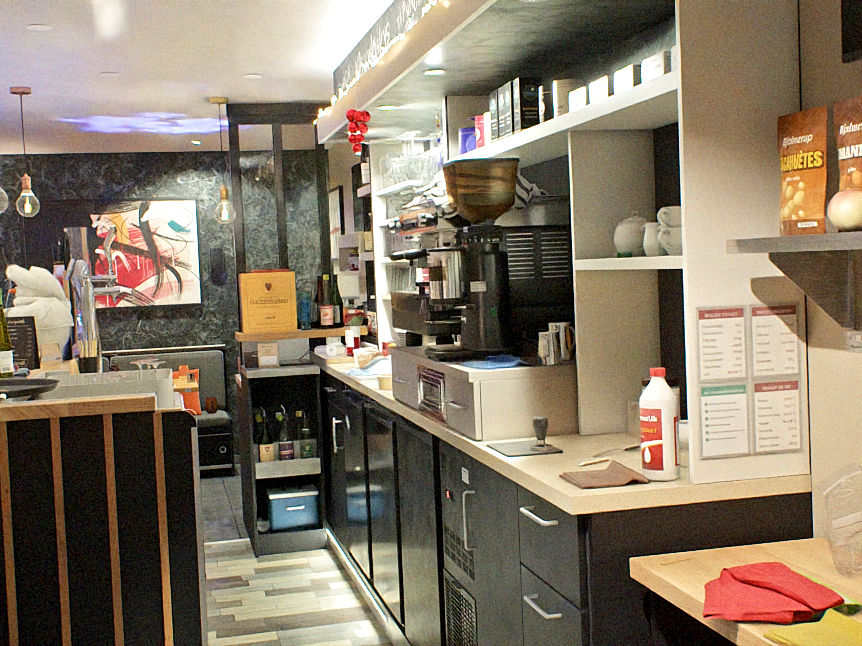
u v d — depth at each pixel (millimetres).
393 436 4316
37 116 6605
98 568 3282
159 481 3304
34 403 3250
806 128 2248
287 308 6229
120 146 8286
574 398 3178
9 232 8518
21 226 8494
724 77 2401
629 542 2388
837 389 2372
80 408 3241
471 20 2898
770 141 2432
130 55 4893
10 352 3996
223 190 6183
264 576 5651
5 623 3227
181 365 8684
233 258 8918
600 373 3151
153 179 8752
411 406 3950
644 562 2304
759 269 2437
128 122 7013
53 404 3223
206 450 8395
